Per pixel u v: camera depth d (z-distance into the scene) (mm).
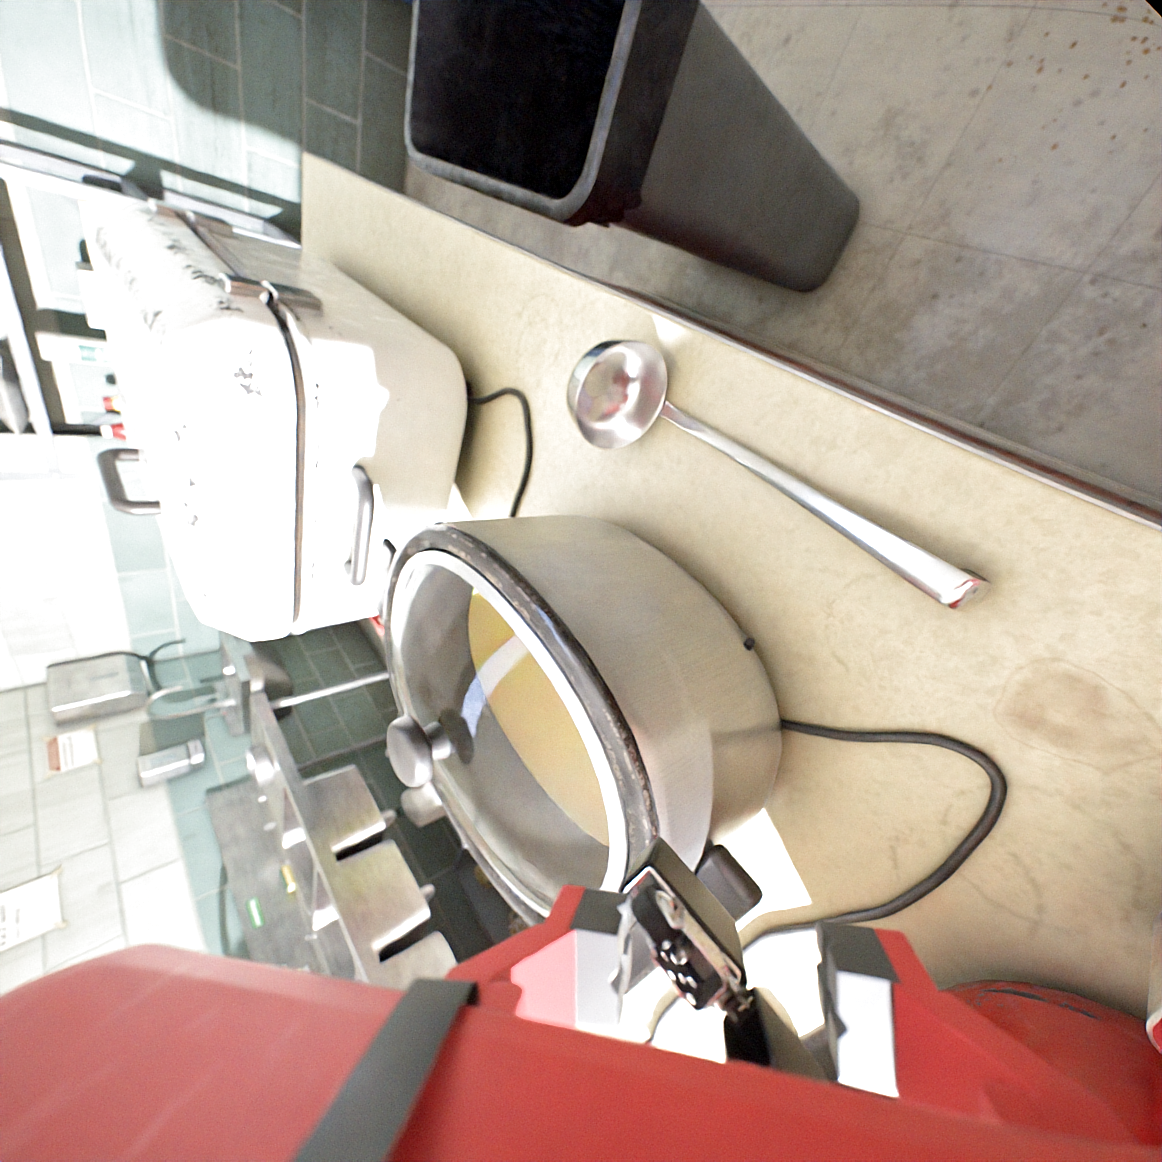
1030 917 304
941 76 945
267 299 485
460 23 841
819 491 336
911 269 1018
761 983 456
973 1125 54
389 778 2772
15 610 2361
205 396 439
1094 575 260
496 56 888
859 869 373
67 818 2198
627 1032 1676
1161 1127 211
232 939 2039
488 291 570
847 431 330
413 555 420
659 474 444
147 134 1769
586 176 627
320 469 519
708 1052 519
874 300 1071
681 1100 55
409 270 681
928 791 331
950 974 341
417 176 2194
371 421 521
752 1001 104
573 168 1066
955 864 321
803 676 380
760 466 366
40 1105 57
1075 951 292
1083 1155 50
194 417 448
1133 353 833
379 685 3250
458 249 597
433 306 655
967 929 329
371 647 3483
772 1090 57
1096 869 279
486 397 595
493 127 945
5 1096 58
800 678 382
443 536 372
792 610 378
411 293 688
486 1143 52
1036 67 860
